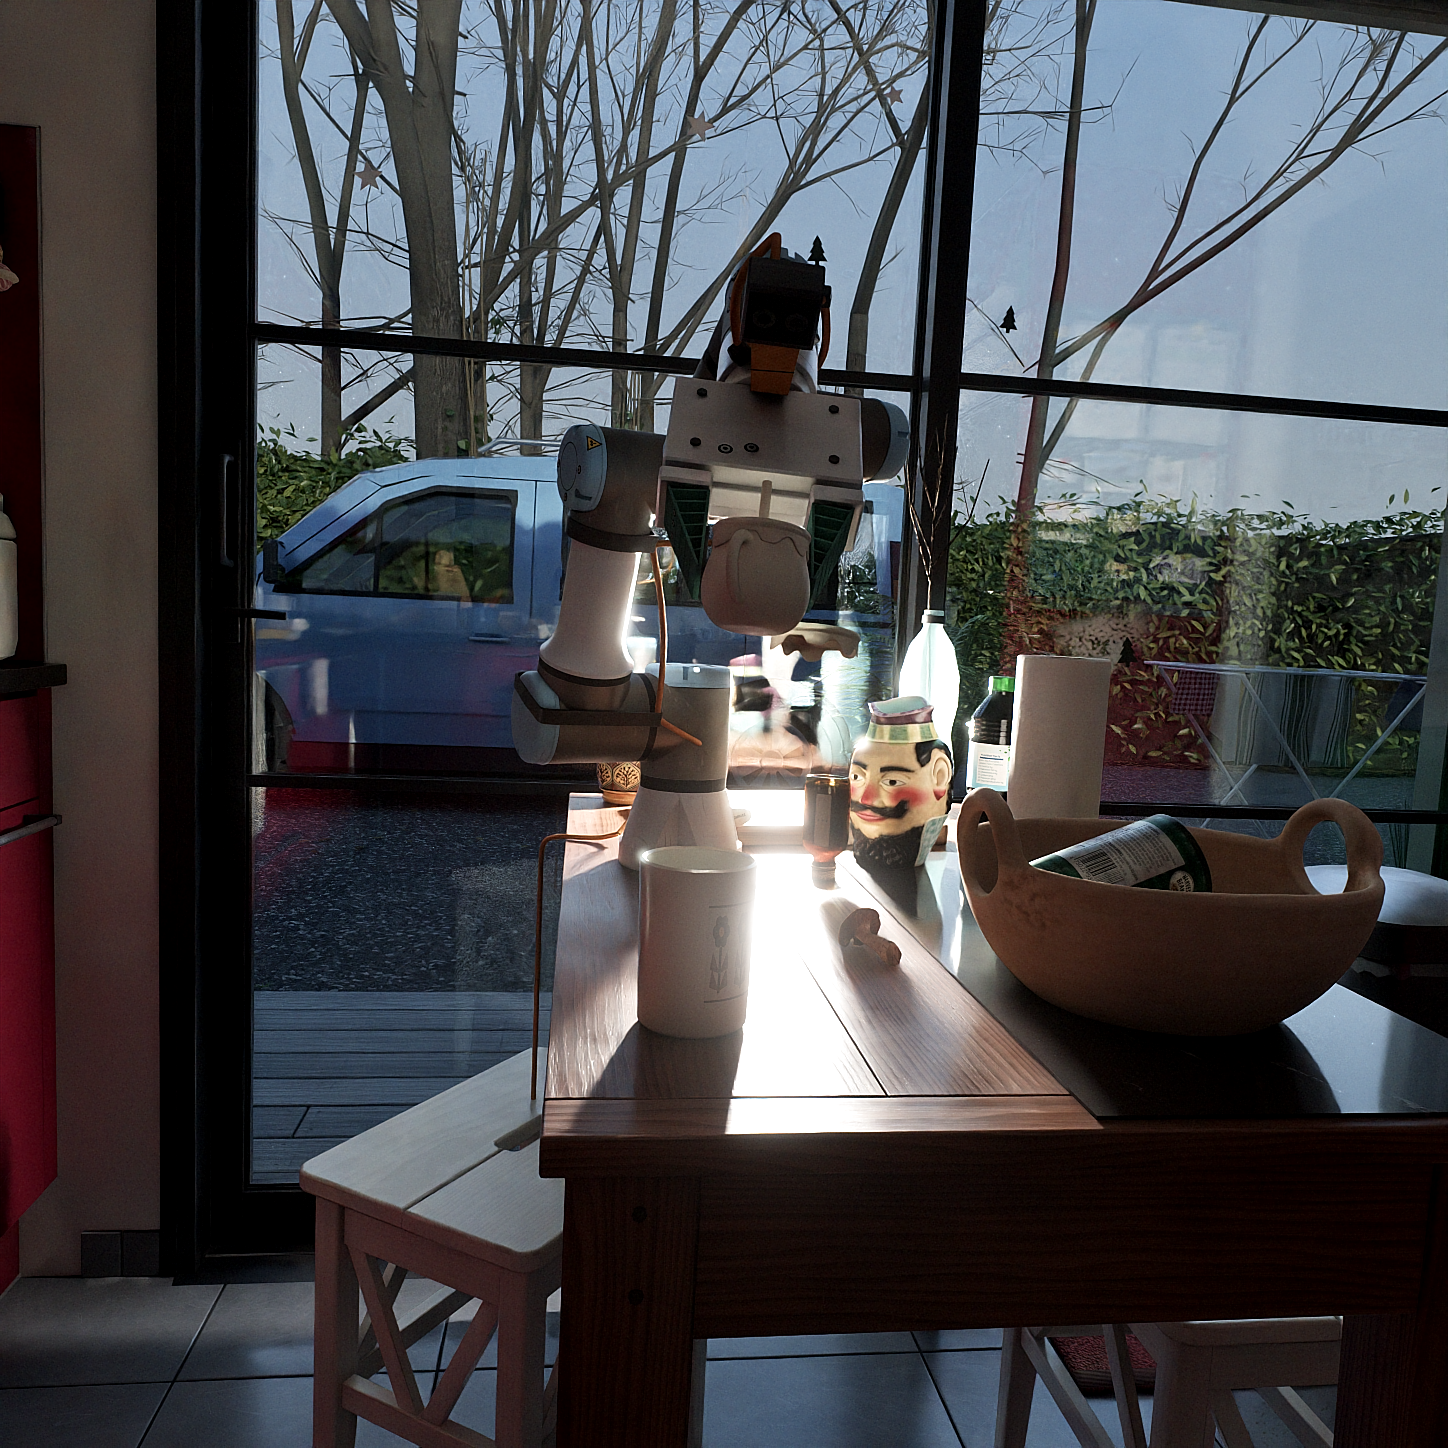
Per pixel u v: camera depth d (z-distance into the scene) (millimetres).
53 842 1606
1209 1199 629
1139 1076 655
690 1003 677
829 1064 657
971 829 803
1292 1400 1196
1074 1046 698
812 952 878
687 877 669
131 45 1510
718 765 1138
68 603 1574
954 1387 1524
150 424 1563
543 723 1038
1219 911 663
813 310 613
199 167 1539
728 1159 562
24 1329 1549
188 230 1532
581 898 1008
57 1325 1561
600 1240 578
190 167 1524
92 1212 1669
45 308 1530
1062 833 909
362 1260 1129
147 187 1530
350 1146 1179
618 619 1039
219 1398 1434
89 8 1498
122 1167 1667
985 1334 1641
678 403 647
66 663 1582
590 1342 583
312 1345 1545
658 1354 589
